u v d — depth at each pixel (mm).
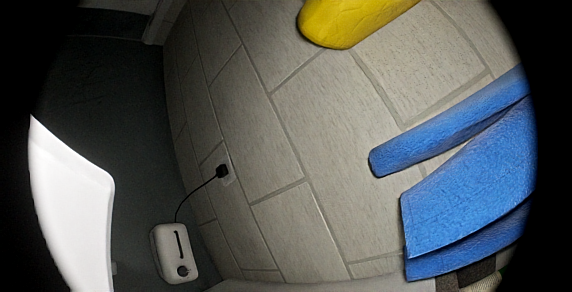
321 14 219
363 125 320
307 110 390
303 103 394
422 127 193
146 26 844
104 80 646
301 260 425
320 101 369
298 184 419
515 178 70
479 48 154
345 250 352
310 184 400
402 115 274
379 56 285
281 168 443
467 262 115
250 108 494
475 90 180
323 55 354
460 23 166
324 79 359
